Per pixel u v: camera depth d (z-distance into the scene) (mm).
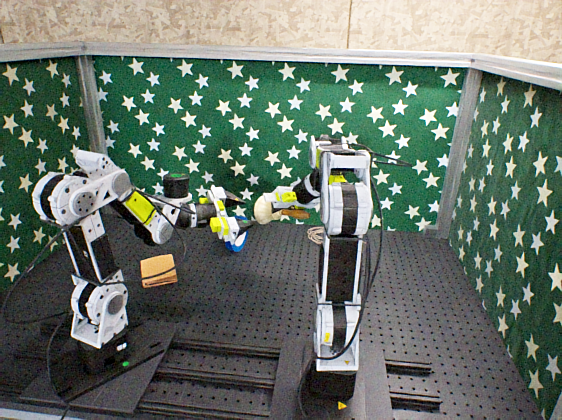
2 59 983
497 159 1051
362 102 1308
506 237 969
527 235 871
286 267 1232
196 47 1261
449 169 1329
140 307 1038
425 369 850
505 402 794
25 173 1138
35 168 1177
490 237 1062
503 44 1265
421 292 1129
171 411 741
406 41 1287
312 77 1295
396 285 1157
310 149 885
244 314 1023
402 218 1457
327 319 709
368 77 1275
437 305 1076
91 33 1366
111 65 1355
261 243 1367
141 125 1429
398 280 1181
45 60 1186
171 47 1270
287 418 721
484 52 1279
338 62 1230
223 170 1463
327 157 670
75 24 1358
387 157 701
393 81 1271
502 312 963
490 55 1079
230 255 1291
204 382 822
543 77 782
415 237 1435
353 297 720
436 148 1341
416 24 1264
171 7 1309
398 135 1338
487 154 1119
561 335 725
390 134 1340
